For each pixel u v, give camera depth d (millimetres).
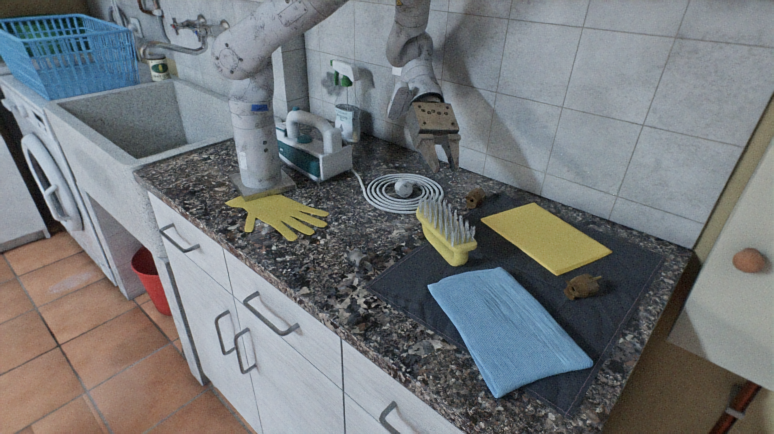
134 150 1767
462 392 563
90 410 1503
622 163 852
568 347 602
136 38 2190
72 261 2184
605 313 685
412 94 863
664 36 732
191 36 1626
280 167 1016
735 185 754
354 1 1149
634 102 798
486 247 828
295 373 919
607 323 668
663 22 725
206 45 1488
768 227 629
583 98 854
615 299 713
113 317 1865
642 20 743
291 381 955
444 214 793
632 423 1085
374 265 782
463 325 635
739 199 706
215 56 827
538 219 903
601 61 808
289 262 787
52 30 1943
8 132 2427
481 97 1004
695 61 717
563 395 561
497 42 928
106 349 1721
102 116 1641
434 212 793
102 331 1799
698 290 725
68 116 1412
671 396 986
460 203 971
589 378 583
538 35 866
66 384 1587
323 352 783
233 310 1037
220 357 1287
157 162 1149
